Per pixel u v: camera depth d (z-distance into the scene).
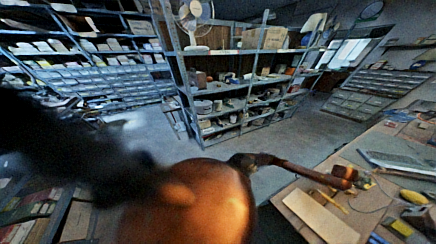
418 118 1.227
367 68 2.228
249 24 1.245
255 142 2.050
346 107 2.557
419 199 0.529
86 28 2.632
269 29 0.997
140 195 0.085
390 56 2.069
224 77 1.441
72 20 2.020
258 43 0.999
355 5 2.133
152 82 3.040
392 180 0.651
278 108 2.172
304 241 0.475
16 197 0.853
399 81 1.984
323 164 0.755
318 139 2.082
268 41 1.066
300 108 3.212
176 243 0.226
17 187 0.724
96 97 2.809
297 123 2.554
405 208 0.514
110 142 0.061
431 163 0.724
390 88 2.091
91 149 0.053
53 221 0.811
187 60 1.229
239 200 0.293
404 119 1.140
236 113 2.133
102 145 0.057
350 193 0.574
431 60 1.796
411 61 1.931
